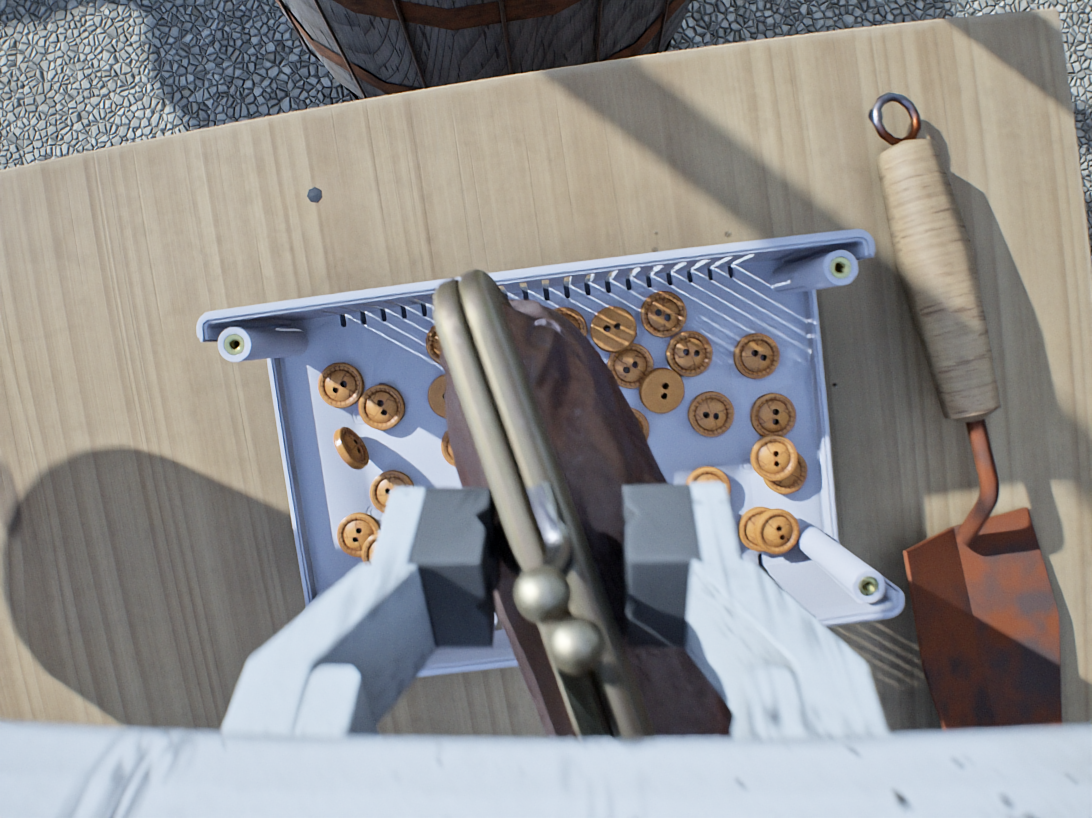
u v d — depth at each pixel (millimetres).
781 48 332
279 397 316
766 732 81
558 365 134
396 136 336
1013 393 344
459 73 632
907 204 315
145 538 353
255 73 1070
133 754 74
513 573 122
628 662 110
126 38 1066
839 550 288
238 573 354
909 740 72
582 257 340
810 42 331
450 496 115
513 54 608
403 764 73
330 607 99
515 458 114
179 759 74
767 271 316
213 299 343
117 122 1077
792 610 94
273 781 71
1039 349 342
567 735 121
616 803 68
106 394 347
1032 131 333
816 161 336
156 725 361
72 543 353
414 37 578
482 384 112
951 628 338
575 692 104
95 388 347
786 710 83
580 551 109
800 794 68
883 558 351
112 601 355
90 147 1080
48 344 345
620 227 339
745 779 69
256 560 353
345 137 336
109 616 356
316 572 329
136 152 338
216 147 337
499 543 126
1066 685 355
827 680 86
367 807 69
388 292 253
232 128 336
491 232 340
